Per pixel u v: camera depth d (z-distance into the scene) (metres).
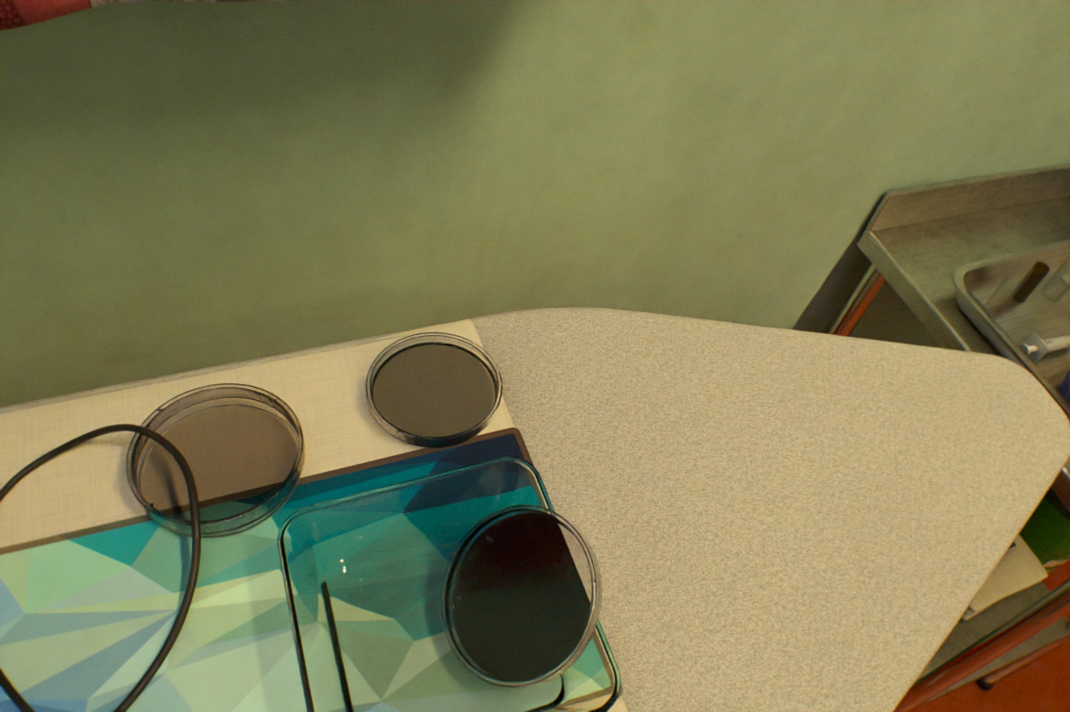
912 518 0.530
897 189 0.817
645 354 0.594
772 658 0.460
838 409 0.581
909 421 0.582
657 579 0.482
